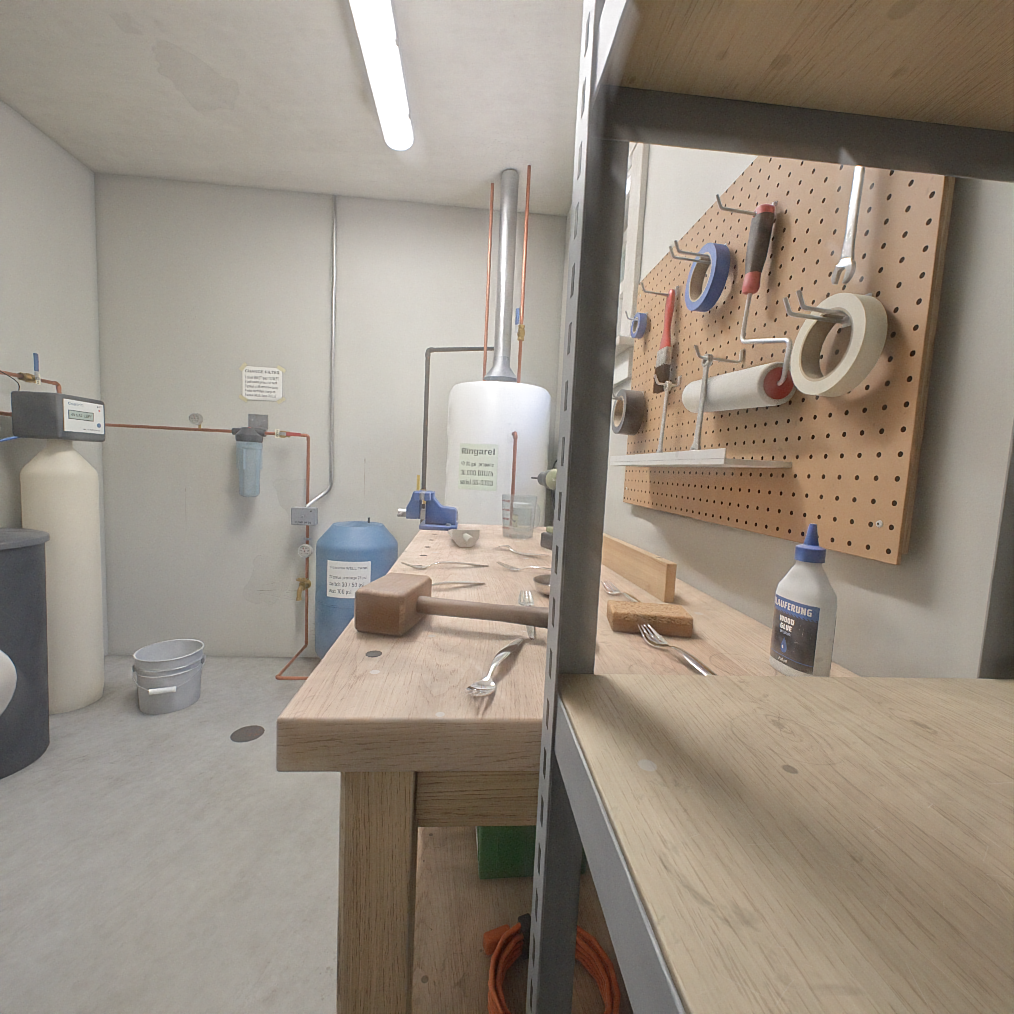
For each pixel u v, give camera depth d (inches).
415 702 17.11
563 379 13.09
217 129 76.81
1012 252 16.14
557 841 14.59
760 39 11.00
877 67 11.60
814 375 22.55
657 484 43.21
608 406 13.44
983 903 6.85
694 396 31.85
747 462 25.14
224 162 85.40
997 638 15.12
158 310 93.66
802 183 25.42
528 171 81.53
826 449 22.95
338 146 79.57
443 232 96.45
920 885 7.11
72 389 87.61
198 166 86.96
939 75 11.74
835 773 9.75
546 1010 15.11
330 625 85.72
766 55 11.41
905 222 19.20
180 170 88.45
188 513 97.73
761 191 29.08
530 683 19.06
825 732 11.34
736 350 31.14
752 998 5.45
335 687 17.95
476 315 98.50
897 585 19.93
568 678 13.62
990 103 12.51
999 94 12.21
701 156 39.19
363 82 65.87
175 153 83.49
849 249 20.89
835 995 5.52
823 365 23.37
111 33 60.01
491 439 79.30
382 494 100.45
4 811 55.44
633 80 12.32
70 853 50.13
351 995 18.26
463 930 34.04
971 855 7.74
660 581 32.68
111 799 58.15
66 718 75.05
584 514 13.68
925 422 18.99
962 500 17.45
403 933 18.19
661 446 39.32
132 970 39.14
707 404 30.64
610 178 12.86
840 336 22.36
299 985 38.62
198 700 82.42
